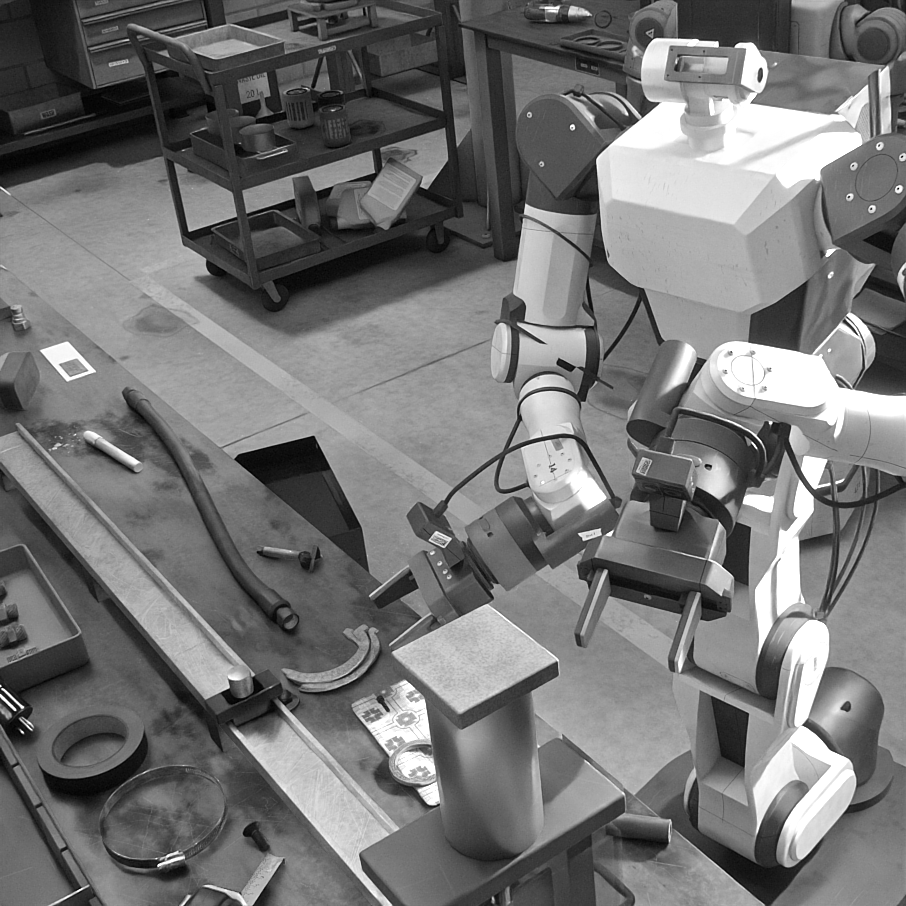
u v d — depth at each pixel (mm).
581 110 1591
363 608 1643
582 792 987
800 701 1882
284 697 1495
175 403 4074
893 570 3057
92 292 4863
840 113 1481
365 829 1265
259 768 1346
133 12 5633
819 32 2667
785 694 1862
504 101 4937
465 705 850
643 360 4027
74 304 4786
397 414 3887
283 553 1736
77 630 1590
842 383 1767
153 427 2056
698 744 2016
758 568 1764
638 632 2954
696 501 1092
